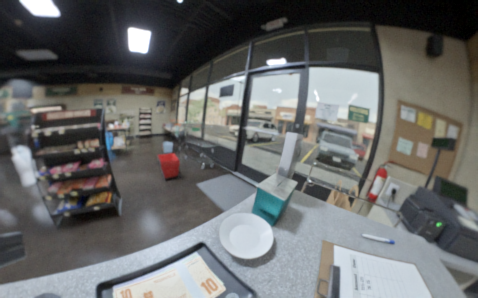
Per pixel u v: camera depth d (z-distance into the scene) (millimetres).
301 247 157
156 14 1091
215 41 2371
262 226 201
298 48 1649
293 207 287
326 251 132
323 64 961
